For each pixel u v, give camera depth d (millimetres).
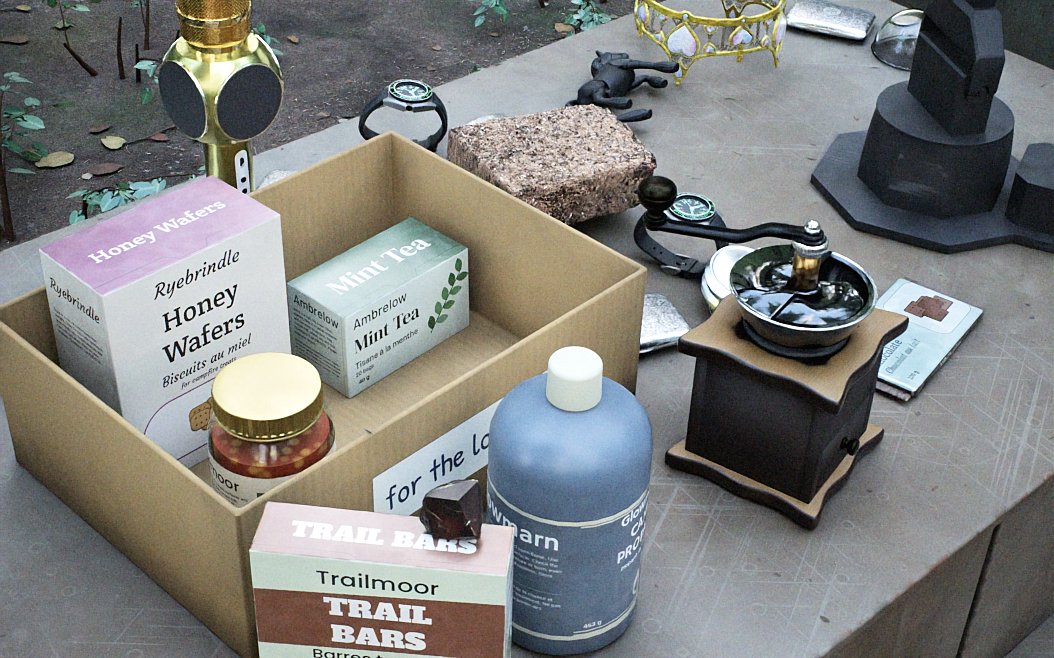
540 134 1341
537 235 1149
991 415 1178
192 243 1007
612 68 1537
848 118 1545
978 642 1217
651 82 1558
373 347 1149
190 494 902
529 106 1537
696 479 1105
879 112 1384
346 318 1110
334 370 1149
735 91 1581
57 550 1023
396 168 1237
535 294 1181
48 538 1031
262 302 1064
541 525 896
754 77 1607
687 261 1315
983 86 1325
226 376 969
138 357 1001
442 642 851
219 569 920
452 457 1006
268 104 1192
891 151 1374
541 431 881
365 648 860
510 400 908
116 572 1009
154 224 1024
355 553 824
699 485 1100
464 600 829
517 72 1594
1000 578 1178
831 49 1667
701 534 1061
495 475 907
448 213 1215
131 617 979
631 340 1112
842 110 1558
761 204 1407
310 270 1154
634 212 1387
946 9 1340
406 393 1161
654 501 1085
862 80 1612
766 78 1607
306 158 1438
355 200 1227
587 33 1673
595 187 1301
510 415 897
